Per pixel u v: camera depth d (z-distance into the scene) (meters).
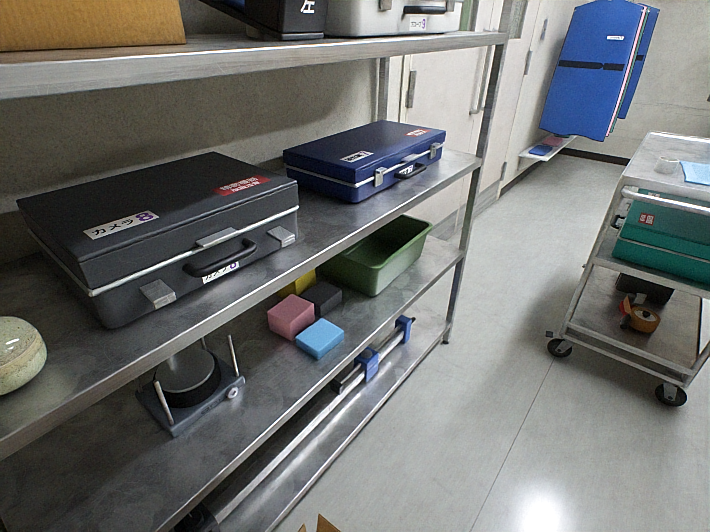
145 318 0.630
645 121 3.862
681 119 3.689
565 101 3.076
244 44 0.596
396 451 1.389
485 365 1.736
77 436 0.865
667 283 1.356
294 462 1.209
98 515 0.729
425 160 1.240
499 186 3.230
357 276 1.281
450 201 2.510
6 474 0.793
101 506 0.743
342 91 1.386
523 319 2.003
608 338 1.565
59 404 0.490
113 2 0.499
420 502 1.244
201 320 0.627
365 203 1.024
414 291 1.332
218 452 0.836
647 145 1.659
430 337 1.685
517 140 3.219
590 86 2.930
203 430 0.880
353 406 1.384
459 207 2.674
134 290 0.598
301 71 1.212
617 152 4.112
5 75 0.348
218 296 0.681
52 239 0.587
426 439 1.430
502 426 1.477
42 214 0.635
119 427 0.885
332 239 0.858
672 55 3.549
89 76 0.397
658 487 1.289
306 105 1.276
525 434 1.450
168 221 0.617
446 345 1.840
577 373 1.701
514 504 1.241
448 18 0.993
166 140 0.957
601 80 2.872
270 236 0.776
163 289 0.599
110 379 0.532
